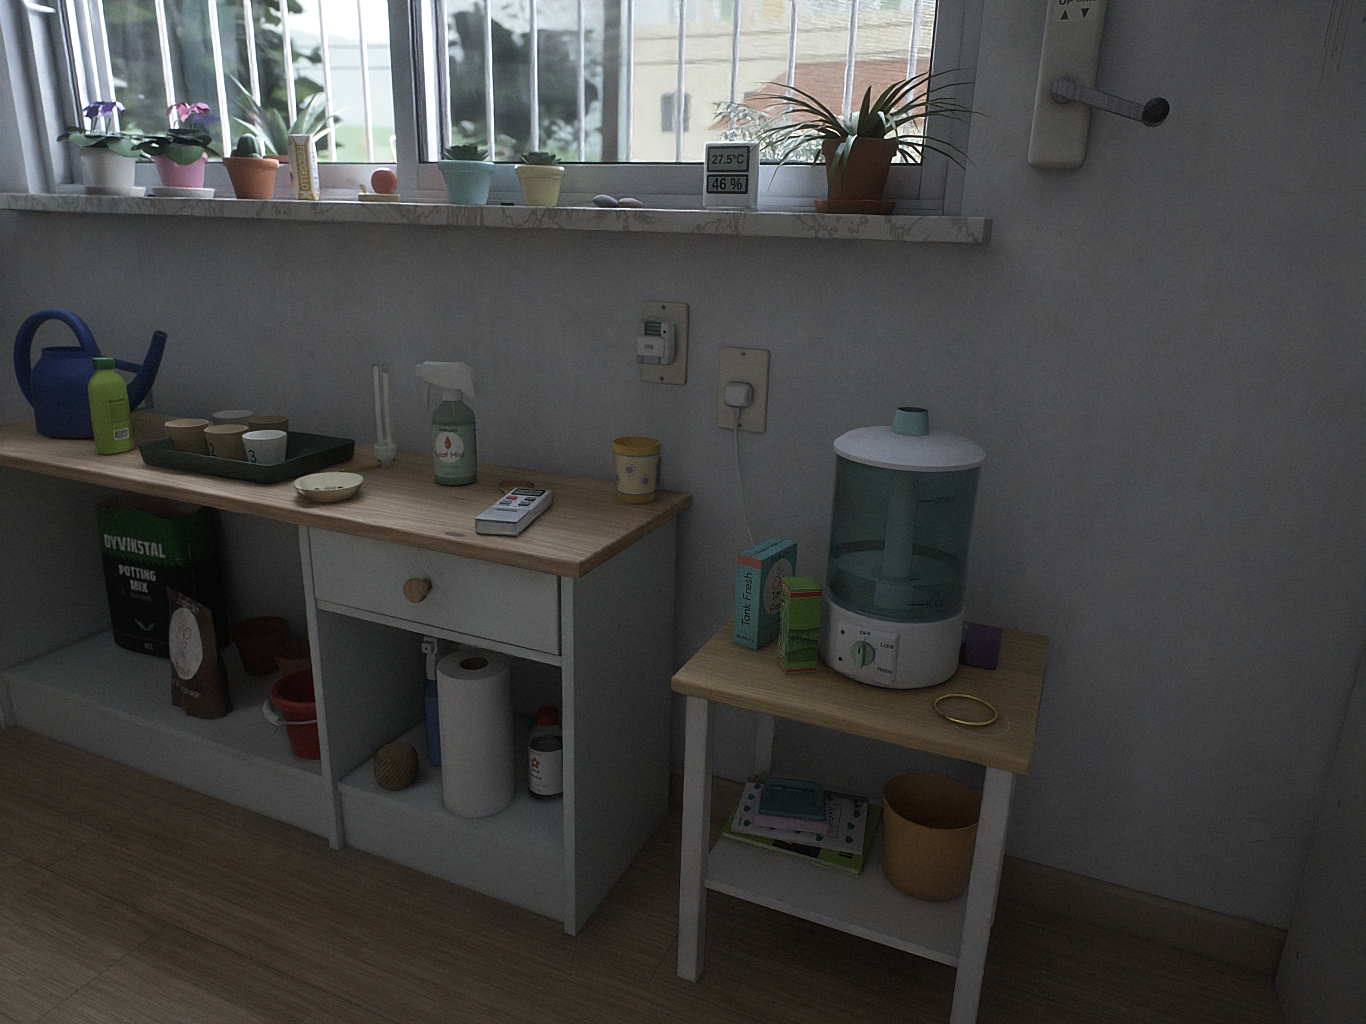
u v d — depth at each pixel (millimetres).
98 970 1202
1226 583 1157
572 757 1200
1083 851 1322
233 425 1458
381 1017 1144
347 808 1430
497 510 1209
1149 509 1170
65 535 1790
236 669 1750
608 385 1435
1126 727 1252
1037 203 1132
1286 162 1023
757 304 1306
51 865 1390
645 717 1400
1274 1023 1176
